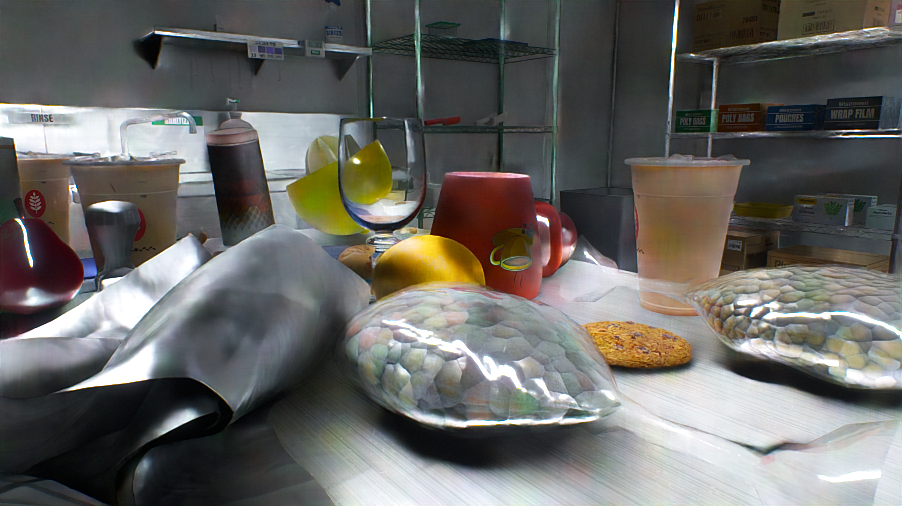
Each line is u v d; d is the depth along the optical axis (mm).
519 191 526
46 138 2302
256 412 307
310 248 331
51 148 2316
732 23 3151
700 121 3295
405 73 3215
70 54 2331
